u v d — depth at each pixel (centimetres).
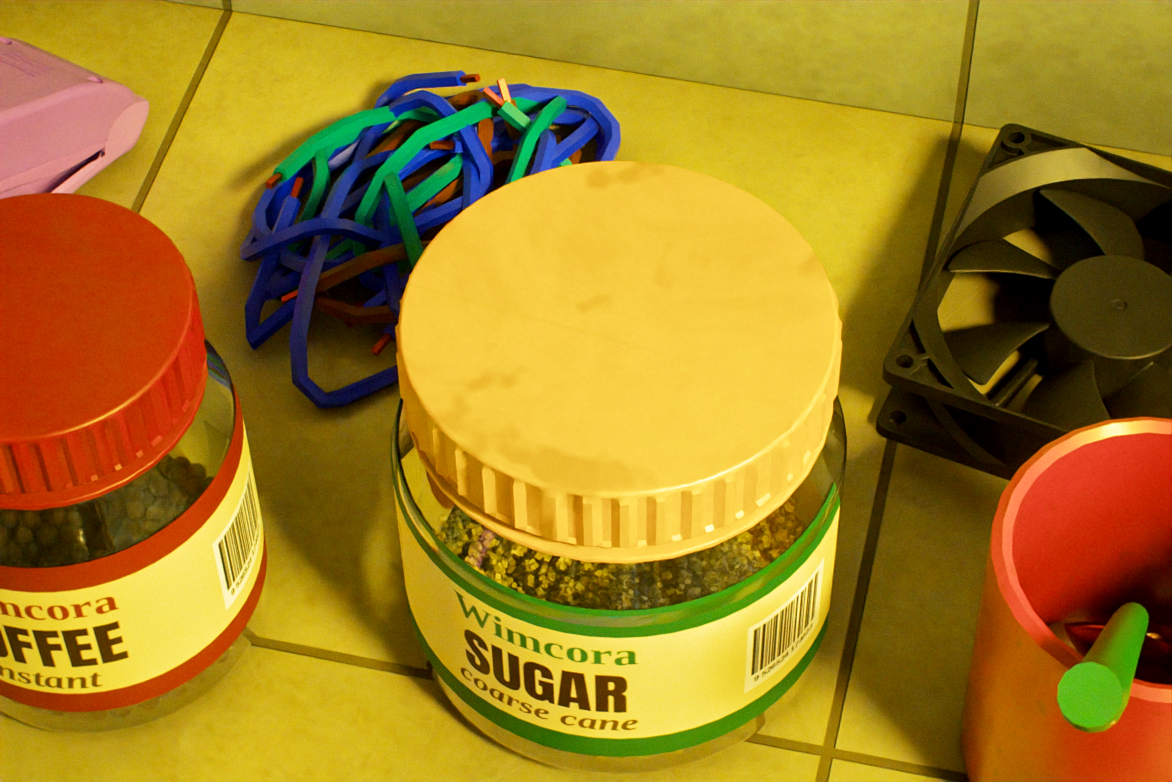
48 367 53.1
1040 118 70.9
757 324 53.7
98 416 52.3
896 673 60.7
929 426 64.8
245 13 75.1
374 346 66.7
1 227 55.5
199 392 55.4
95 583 55.1
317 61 73.8
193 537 56.0
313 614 62.1
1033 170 67.5
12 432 52.1
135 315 53.9
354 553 63.2
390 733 60.0
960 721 59.9
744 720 58.2
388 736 59.9
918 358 63.4
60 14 75.2
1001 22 68.6
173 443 54.6
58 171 68.2
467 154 69.4
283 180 68.6
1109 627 51.1
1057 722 53.0
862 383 66.2
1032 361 65.9
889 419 65.3
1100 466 55.7
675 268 54.7
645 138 71.7
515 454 51.8
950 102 71.2
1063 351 64.6
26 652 57.0
